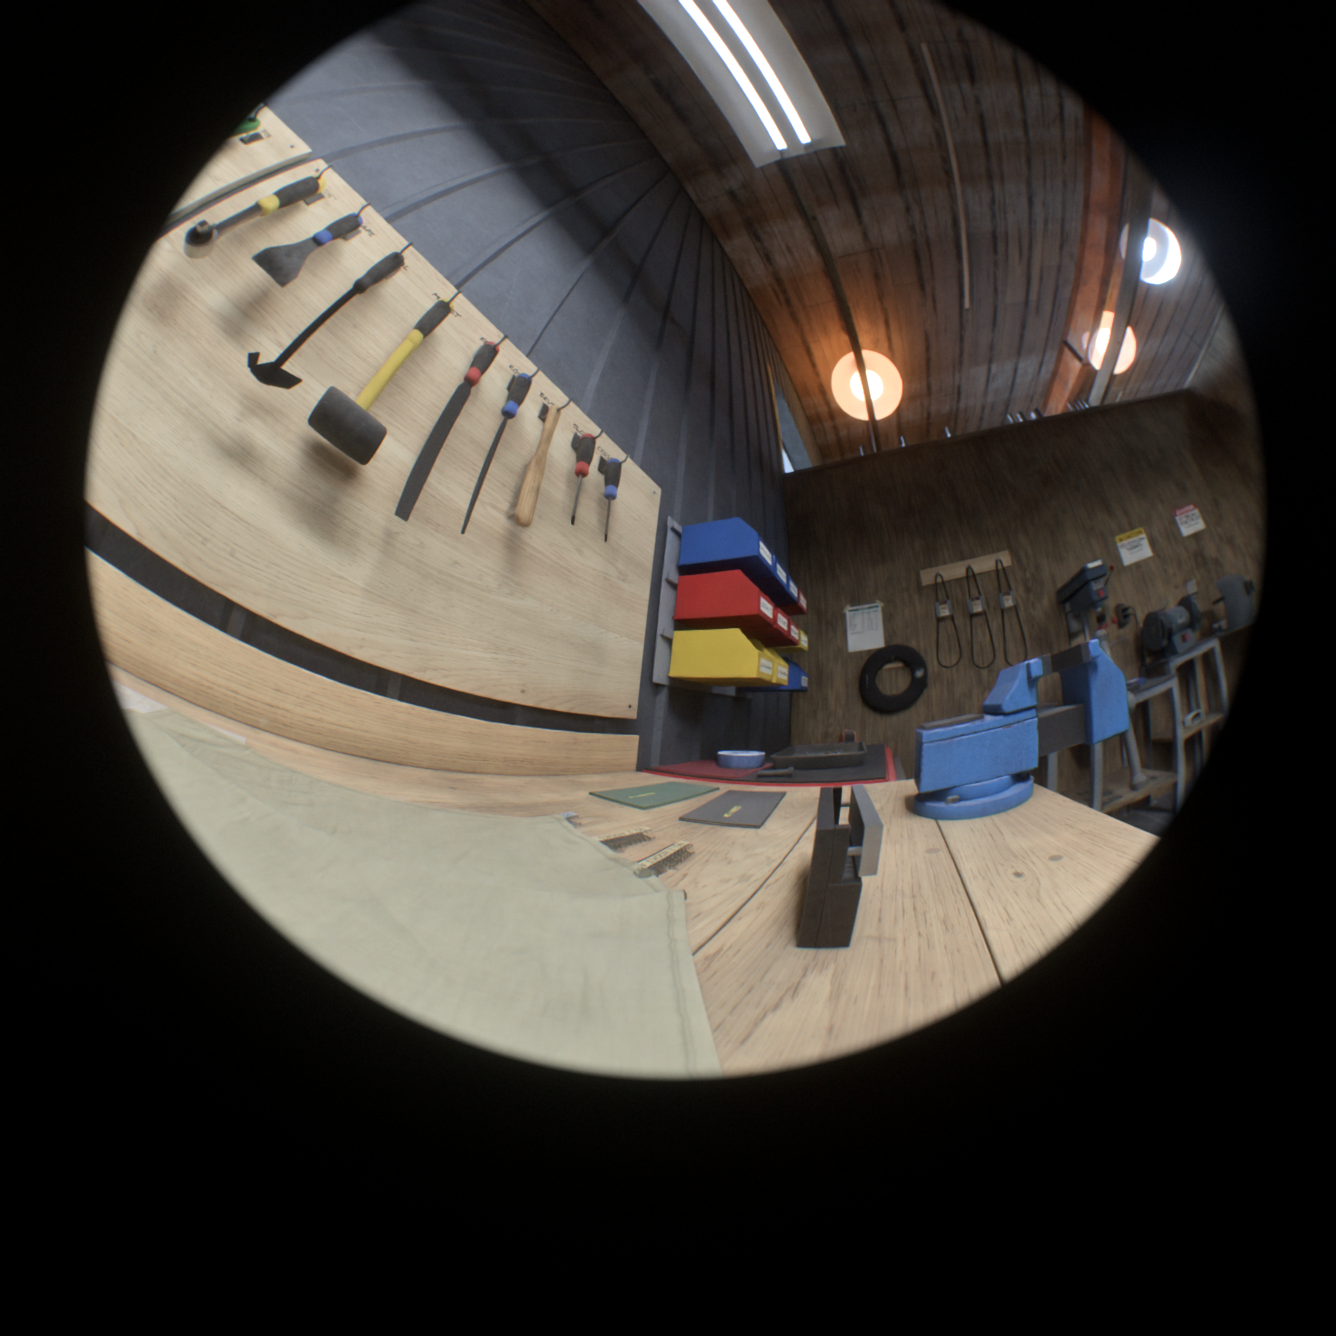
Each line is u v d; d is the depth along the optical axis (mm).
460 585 478
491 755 429
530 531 624
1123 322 912
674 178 2657
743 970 69
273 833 57
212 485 176
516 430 634
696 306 1891
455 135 498
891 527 2166
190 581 149
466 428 535
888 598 1966
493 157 635
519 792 363
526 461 645
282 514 259
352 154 274
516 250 726
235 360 191
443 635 431
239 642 179
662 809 391
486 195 626
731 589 952
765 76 478
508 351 637
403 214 423
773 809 381
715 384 1813
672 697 954
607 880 162
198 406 153
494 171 626
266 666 201
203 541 160
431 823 183
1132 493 1168
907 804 307
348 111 213
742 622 969
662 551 1077
